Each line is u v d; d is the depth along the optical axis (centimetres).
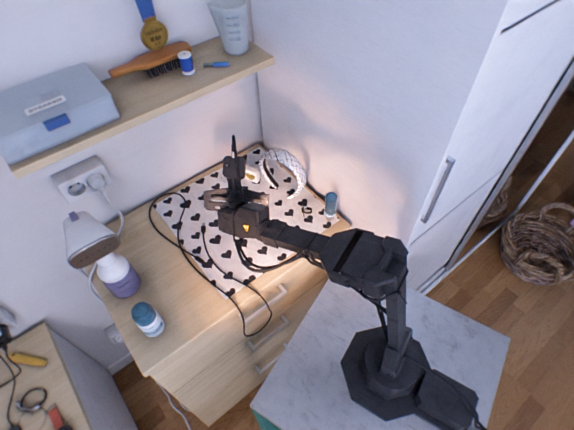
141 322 79.8
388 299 62.4
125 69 79.3
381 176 86.6
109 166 97.5
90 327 132.8
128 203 109.1
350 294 102.3
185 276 96.0
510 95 83.6
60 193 93.4
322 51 80.5
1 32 66.8
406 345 77.3
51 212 95.1
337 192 106.0
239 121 117.0
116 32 78.8
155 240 102.9
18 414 98.6
